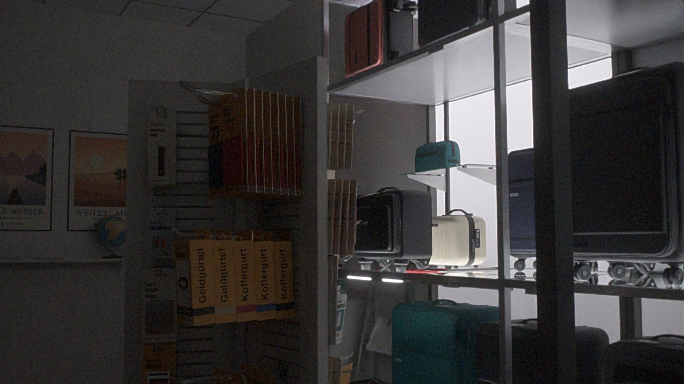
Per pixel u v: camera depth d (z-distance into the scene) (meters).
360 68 3.246
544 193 1.779
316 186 1.596
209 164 1.696
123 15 5.744
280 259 1.621
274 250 1.612
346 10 4.730
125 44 5.771
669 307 2.524
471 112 3.529
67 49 5.529
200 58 6.104
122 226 5.417
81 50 5.585
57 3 5.437
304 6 5.302
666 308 2.535
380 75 3.106
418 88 3.374
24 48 5.363
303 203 1.632
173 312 1.769
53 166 5.421
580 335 2.643
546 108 1.782
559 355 1.726
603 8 2.213
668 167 1.871
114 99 5.697
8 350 5.172
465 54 2.761
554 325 1.735
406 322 3.385
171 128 1.800
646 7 2.202
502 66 2.357
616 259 2.058
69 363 5.388
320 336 1.574
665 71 1.926
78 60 5.568
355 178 4.555
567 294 1.754
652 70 1.971
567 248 1.765
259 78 1.805
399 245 3.014
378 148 4.322
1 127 5.241
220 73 6.193
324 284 1.590
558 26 1.801
